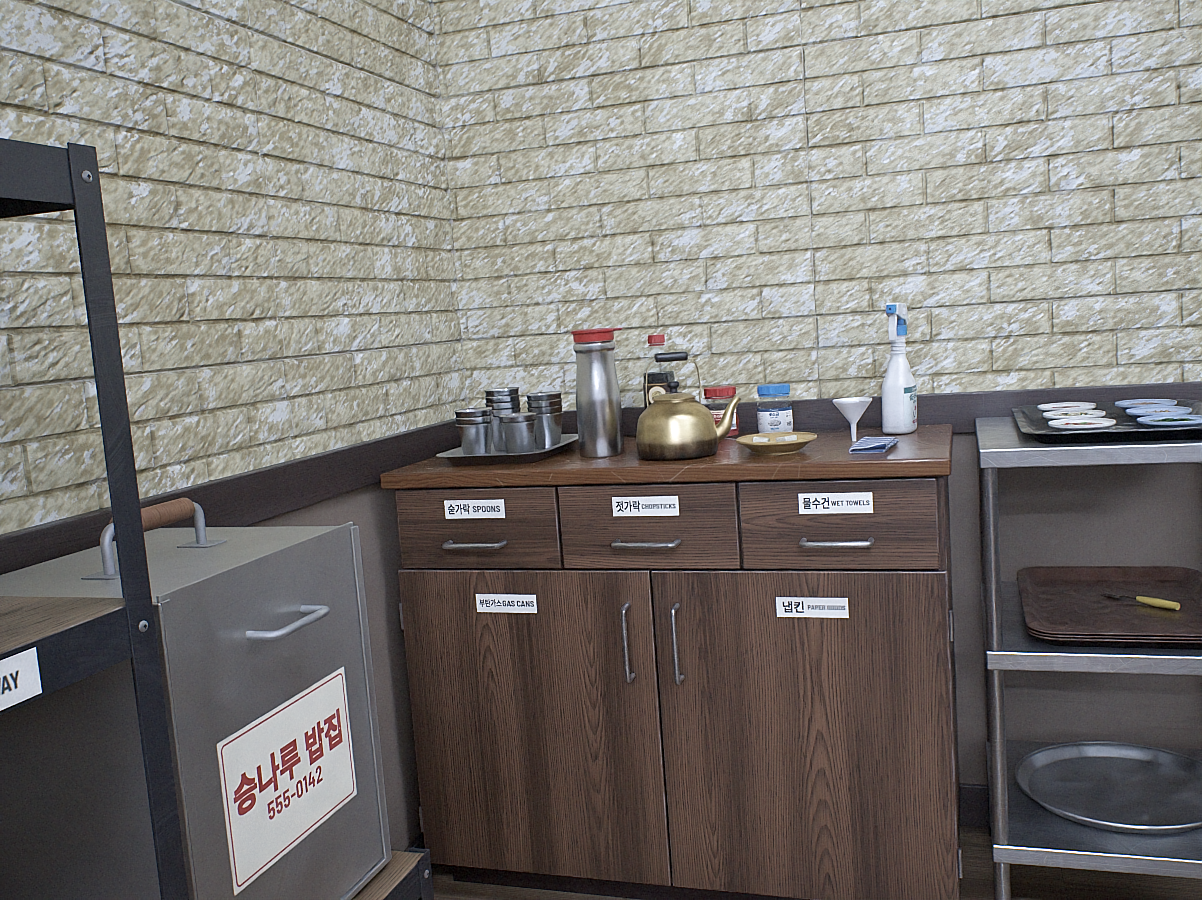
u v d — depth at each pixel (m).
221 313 1.704
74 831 1.088
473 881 2.219
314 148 1.967
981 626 2.250
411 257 2.303
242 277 1.769
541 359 2.467
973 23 2.107
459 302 2.510
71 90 1.429
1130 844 1.789
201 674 1.077
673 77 2.293
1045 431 1.877
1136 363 2.101
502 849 2.108
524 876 2.181
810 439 1.916
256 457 1.776
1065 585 2.084
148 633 0.955
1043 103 2.092
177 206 1.626
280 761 1.194
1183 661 1.691
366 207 2.138
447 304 2.457
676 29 2.285
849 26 2.174
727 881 1.974
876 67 2.171
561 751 2.042
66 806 1.087
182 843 1.048
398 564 2.206
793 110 2.229
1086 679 2.201
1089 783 2.012
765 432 2.189
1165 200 2.045
